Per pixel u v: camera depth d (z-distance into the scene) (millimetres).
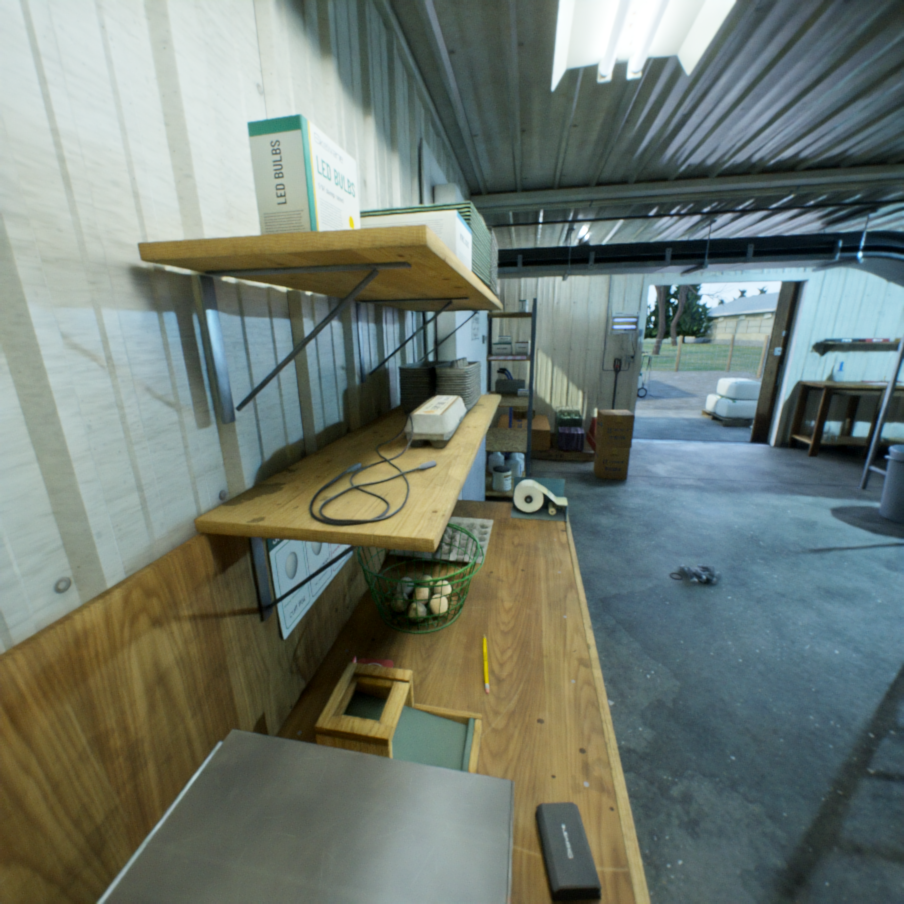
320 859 305
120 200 448
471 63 1416
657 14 805
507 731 726
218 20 573
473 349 2377
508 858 304
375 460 777
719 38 1310
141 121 468
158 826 327
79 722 395
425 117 1631
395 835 319
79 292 411
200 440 572
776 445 5585
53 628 370
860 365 5169
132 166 456
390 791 349
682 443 5799
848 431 5337
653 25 834
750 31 1282
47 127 378
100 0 416
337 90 881
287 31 725
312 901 282
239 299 635
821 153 2161
